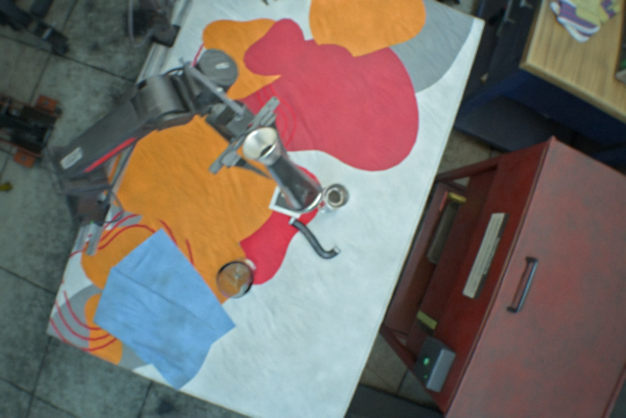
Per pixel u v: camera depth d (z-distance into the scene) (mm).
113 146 569
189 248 1033
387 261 1033
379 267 1033
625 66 889
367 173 1038
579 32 934
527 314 908
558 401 903
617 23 949
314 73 1043
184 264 1031
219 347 1028
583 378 904
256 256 1033
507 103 1647
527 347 906
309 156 1038
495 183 1123
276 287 1031
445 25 1047
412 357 1259
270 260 1033
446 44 1045
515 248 900
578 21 920
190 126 1040
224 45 1045
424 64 1044
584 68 945
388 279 1032
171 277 1030
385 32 1046
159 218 1035
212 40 1045
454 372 943
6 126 1380
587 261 911
